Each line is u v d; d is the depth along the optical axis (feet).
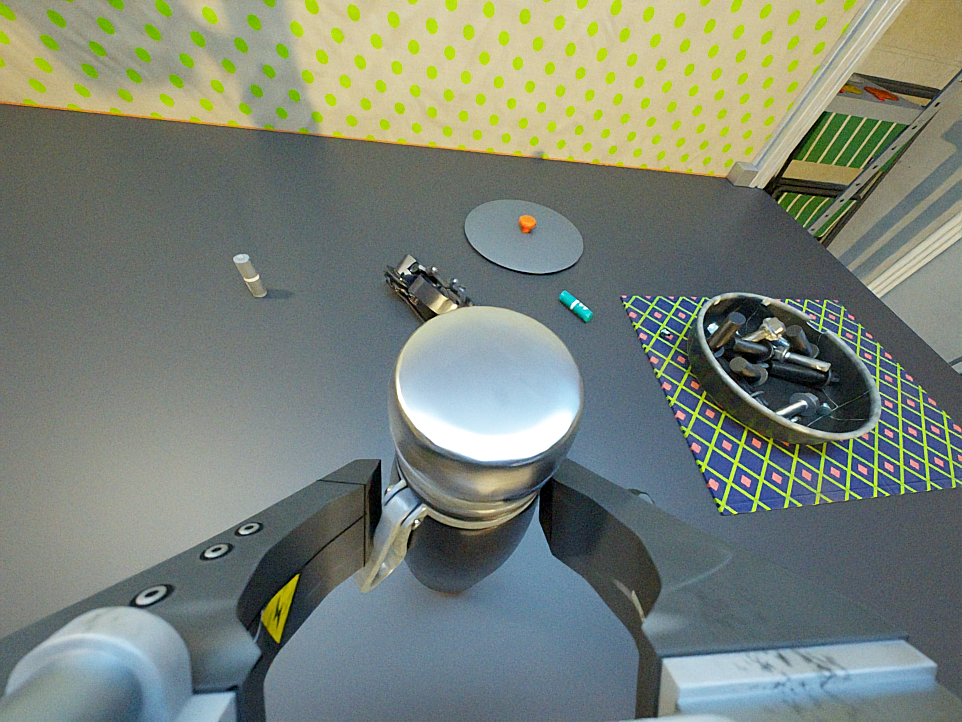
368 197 1.766
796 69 2.092
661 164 2.469
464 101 2.012
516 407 0.258
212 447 0.960
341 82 1.871
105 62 1.695
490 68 1.903
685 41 1.914
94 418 0.958
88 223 1.376
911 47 3.700
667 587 0.209
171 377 1.059
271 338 1.193
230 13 1.615
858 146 4.317
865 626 0.183
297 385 1.106
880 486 1.197
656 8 1.788
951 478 1.263
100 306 1.166
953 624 0.980
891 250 4.677
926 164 4.346
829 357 1.385
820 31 1.954
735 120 2.288
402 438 0.253
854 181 3.417
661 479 1.104
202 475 0.916
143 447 0.934
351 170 1.890
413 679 0.747
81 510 0.833
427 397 0.251
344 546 0.318
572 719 0.748
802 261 2.046
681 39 1.905
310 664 0.737
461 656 0.781
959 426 1.442
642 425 1.212
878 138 4.281
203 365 1.097
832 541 1.069
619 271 1.718
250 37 1.687
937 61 3.835
